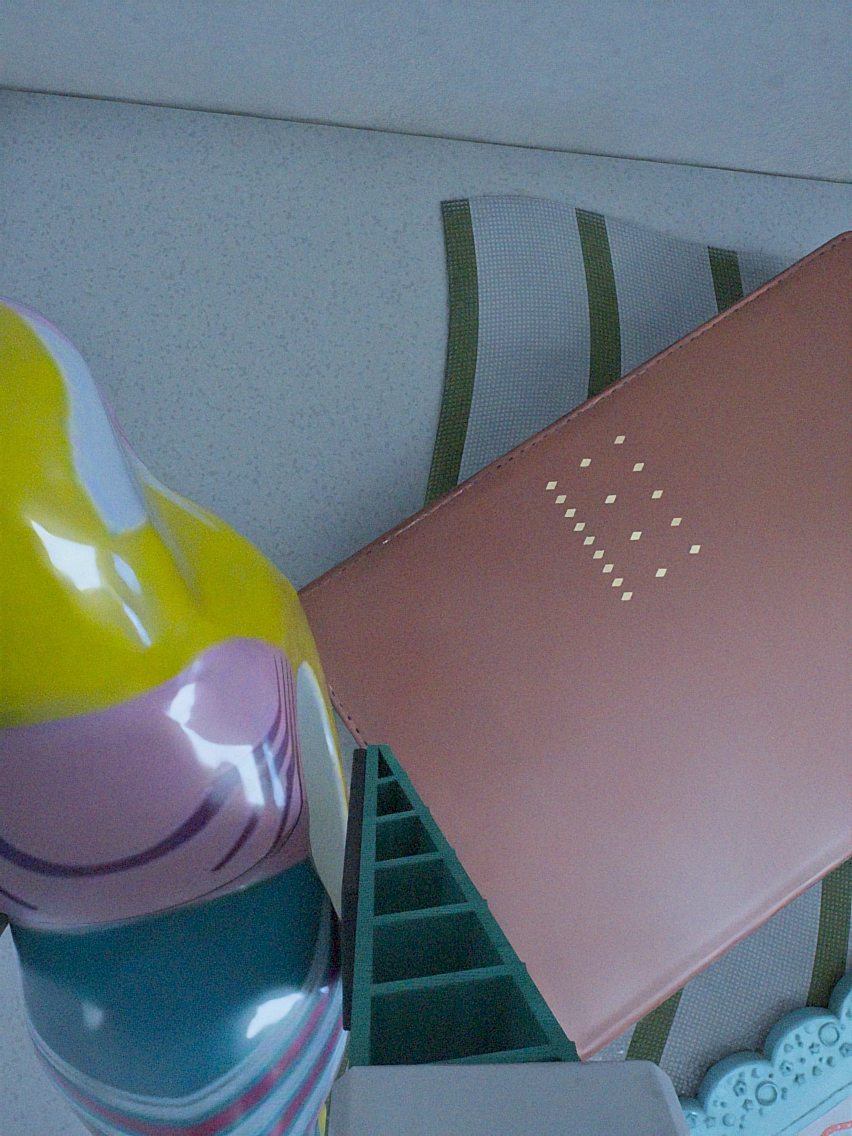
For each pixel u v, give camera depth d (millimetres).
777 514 242
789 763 237
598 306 282
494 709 233
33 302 272
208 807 88
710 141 278
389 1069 59
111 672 78
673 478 241
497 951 76
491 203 282
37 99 277
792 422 245
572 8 224
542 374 279
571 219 284
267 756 92
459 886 86
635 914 231
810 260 250
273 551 271
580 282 282
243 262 277
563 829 231
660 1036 266
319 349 277
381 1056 73
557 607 236
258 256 277
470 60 247
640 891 231
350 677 231
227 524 110
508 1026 75
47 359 73
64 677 76
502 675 234
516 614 235
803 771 237
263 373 275
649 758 234
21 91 277
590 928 230
